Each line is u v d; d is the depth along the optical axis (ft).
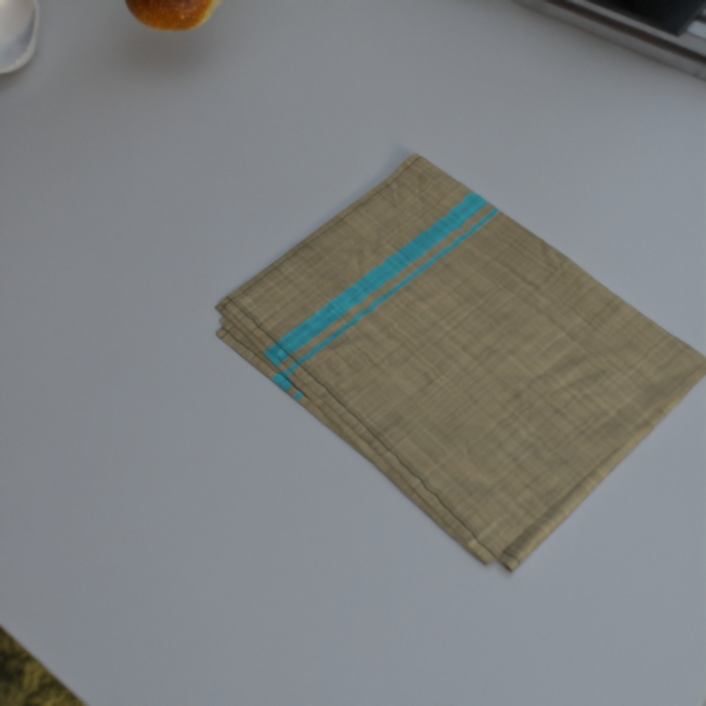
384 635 2.152
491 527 2.234
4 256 2.814
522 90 2.927
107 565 2.303
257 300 2.623
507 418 2.369
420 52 3.054
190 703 2.122
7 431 2.518
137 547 2.318
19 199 2.920
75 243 2.811
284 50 3.123
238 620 2.203
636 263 2.573
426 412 2.400
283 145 2.917
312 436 2.417
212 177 2.883
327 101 2.989
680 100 2.841
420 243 2.662
